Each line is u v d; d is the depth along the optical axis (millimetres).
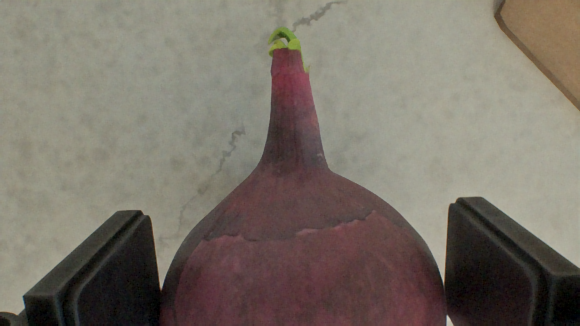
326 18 144
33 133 148
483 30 144
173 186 149
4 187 149
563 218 148
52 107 147
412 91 146
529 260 71
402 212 149
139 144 148
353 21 144
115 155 148
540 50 140
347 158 147
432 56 145
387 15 144
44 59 146
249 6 144
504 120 146
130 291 88
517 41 141
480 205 94
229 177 148
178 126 147
